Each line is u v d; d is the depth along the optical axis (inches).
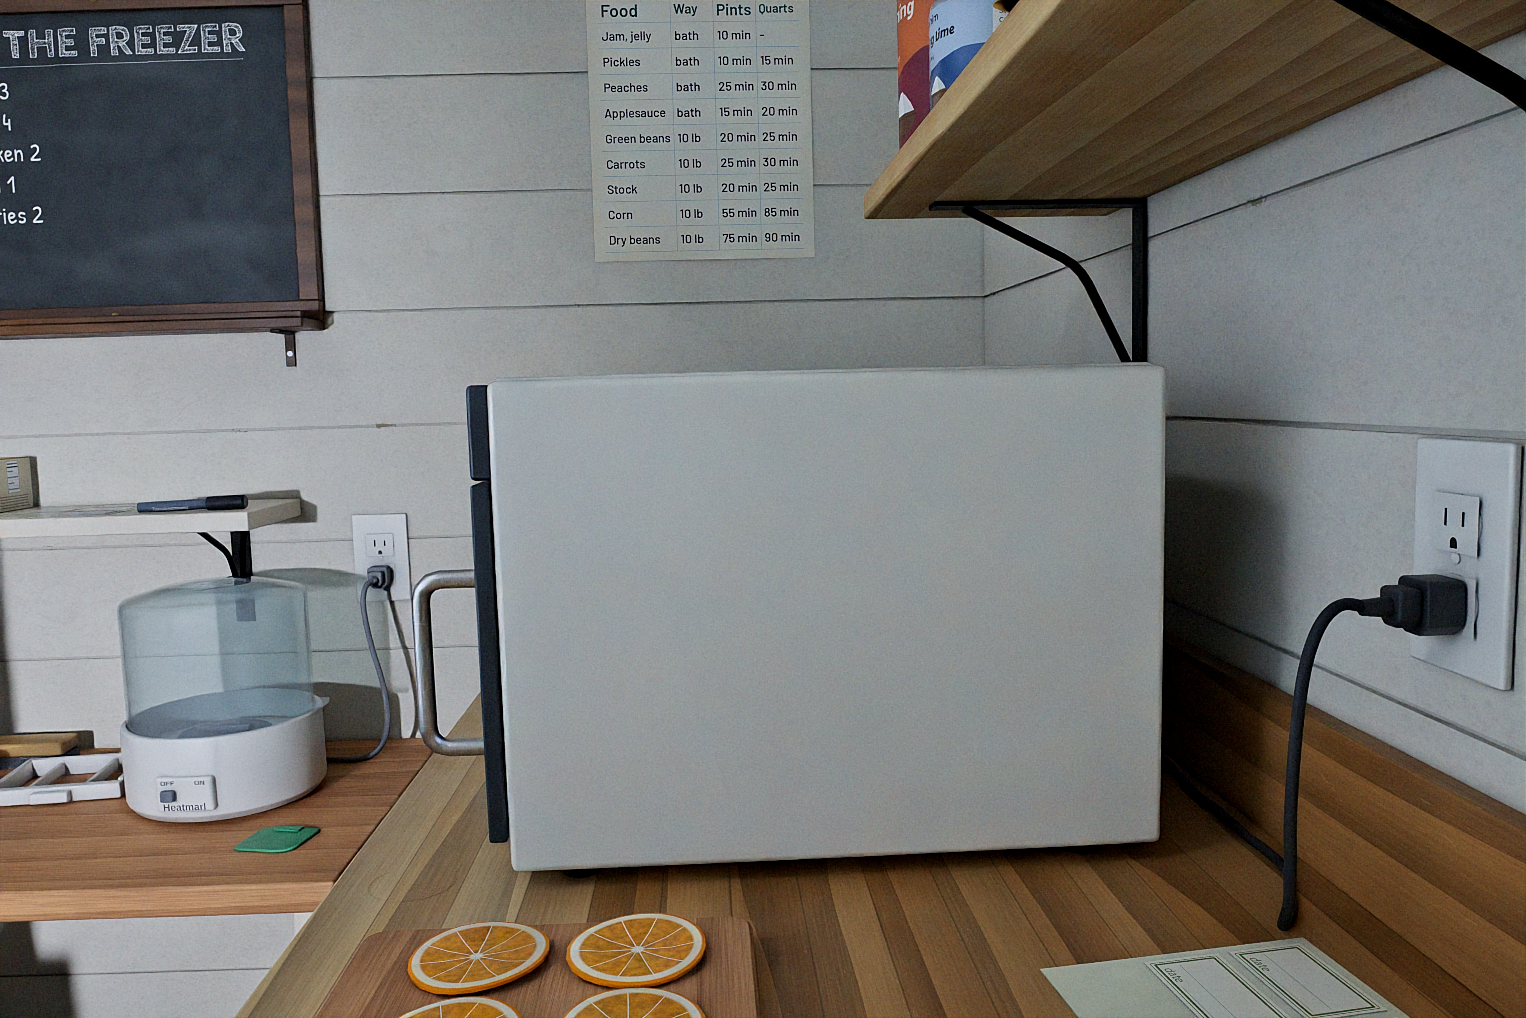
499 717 25.18
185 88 53.52
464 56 54.41
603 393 24.44
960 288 56.73
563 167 55.18
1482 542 20.12
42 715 56.58
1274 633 28.38
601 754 25.24
